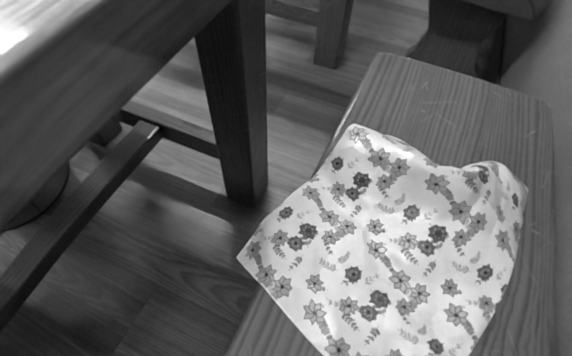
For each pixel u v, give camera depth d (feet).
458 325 1.190
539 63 2.664
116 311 2.626
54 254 2.313
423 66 1.991
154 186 3.261
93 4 0.686
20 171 0.671
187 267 2.820
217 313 2.620
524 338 1.170
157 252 2.893
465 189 1.273
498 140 1.681
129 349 2.477
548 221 1.429
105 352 2.461
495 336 1.177
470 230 1.290
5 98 0.589
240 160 2.593
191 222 3.048
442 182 1.275
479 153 1.634
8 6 0.662
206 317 2.604
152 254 2.883
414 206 1.353
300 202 1.449
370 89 1.881
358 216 1.432
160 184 3.273
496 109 1.801
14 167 0.655
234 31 1.716
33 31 0.612
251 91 2.088
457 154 1.630
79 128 0.773
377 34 4.621
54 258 2.325
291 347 1.166
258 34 1.899
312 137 3.608
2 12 0.649
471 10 3.135
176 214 3.093
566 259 1.474
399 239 1.337
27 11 0.651
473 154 1.630
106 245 2.928
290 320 1.214
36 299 2.663
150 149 2.881
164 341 2.510
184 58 4.329
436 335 1.178
